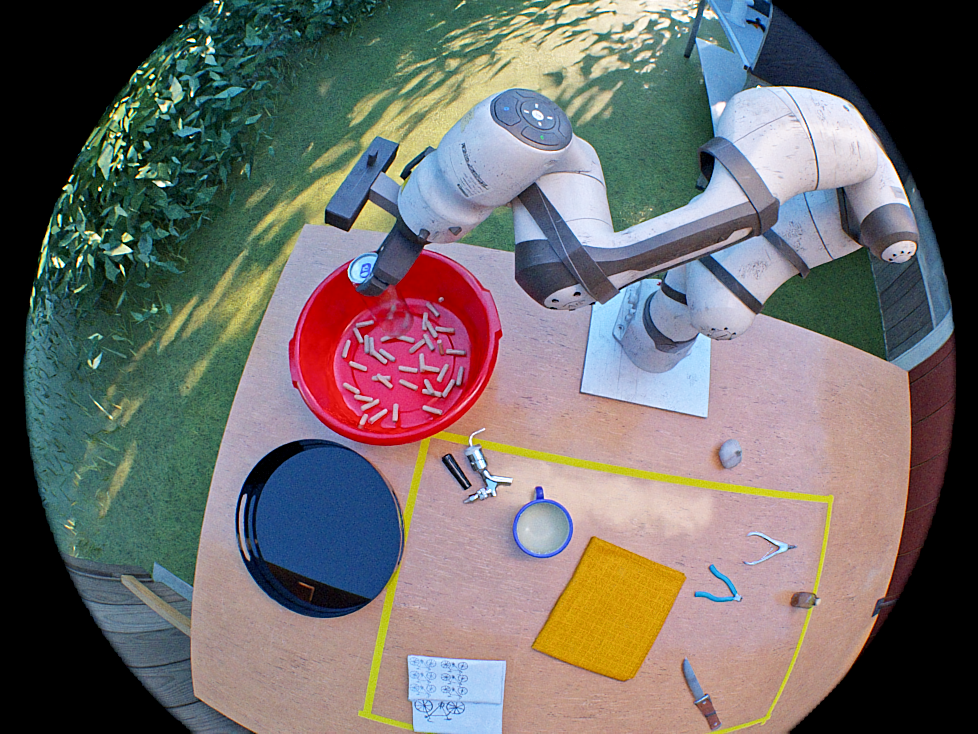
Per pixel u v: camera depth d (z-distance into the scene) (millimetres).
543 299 400
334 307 890
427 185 386
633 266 362
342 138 2282
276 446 873
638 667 720
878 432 873
